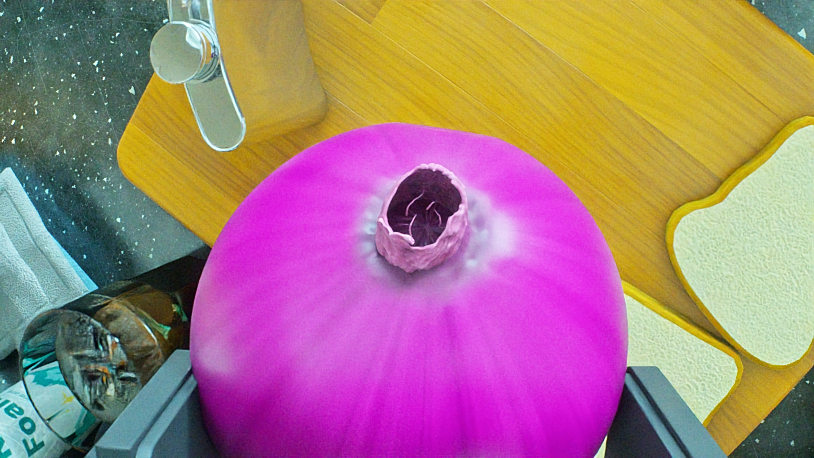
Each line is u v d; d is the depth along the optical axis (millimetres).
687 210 373
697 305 384
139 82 484
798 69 353
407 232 99
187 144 446
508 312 98
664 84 373
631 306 392
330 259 100
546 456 103
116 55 483
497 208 103
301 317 100
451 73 398
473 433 97
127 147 457
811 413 428
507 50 388
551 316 101
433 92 403
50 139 513
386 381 96
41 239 489
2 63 509
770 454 441
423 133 115
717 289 378
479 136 119
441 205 101
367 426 97
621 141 385
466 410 96
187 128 443
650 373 124
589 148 390
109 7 476
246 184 442
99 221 518
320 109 403
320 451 99
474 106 400
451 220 92
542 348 99
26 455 416
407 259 96
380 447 97
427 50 398
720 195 367
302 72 392
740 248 370
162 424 101
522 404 98
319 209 106
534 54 385
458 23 391
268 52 357
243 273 108
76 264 526
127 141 456
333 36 408
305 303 100
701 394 393
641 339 394
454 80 399
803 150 351
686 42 365
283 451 102
